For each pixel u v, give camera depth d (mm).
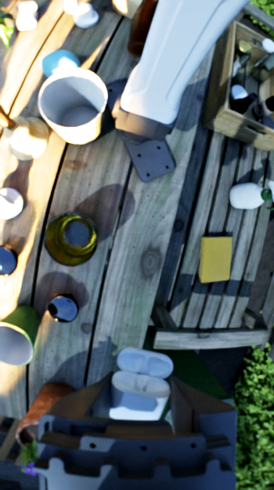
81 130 259
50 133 326
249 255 807
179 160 397
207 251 710
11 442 725
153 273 383
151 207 381
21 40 297
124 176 366
